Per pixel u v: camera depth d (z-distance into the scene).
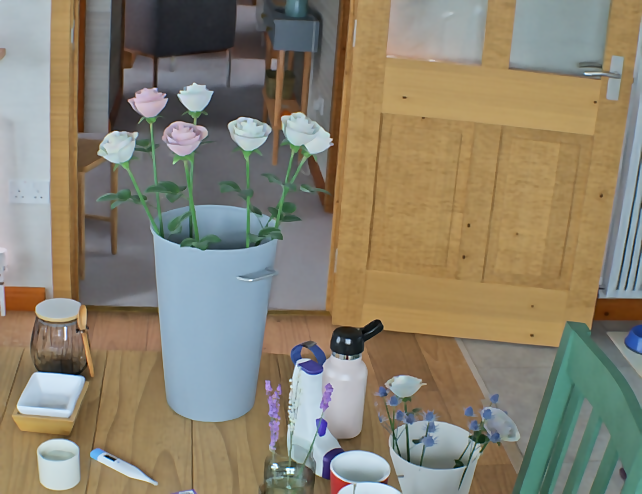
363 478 1.366
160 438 1.511
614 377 1.443
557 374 1.617
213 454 1.483
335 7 4.776
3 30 3.221
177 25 6.645
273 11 5.417
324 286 3.998
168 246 1.463
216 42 6.947
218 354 1.515
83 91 5.734
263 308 1.540
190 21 6.715
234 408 1.572
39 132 3.362
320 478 1.447
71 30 3.254
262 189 5.078
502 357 3.524
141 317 3.605
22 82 3.293
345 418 1.532
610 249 3.737
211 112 6.482
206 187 5.042
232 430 1.551
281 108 5.793
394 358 3.462
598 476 1.446
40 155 3.391
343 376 1.508
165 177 5.146
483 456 2.908
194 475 1.427
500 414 2.286
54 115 3.330
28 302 3.558
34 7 3.209
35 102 3.323
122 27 6.508
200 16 6.766
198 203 4.808
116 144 1.403
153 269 4.022
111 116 5.922
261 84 7.374
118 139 1.408
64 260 3.519
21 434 1.479
